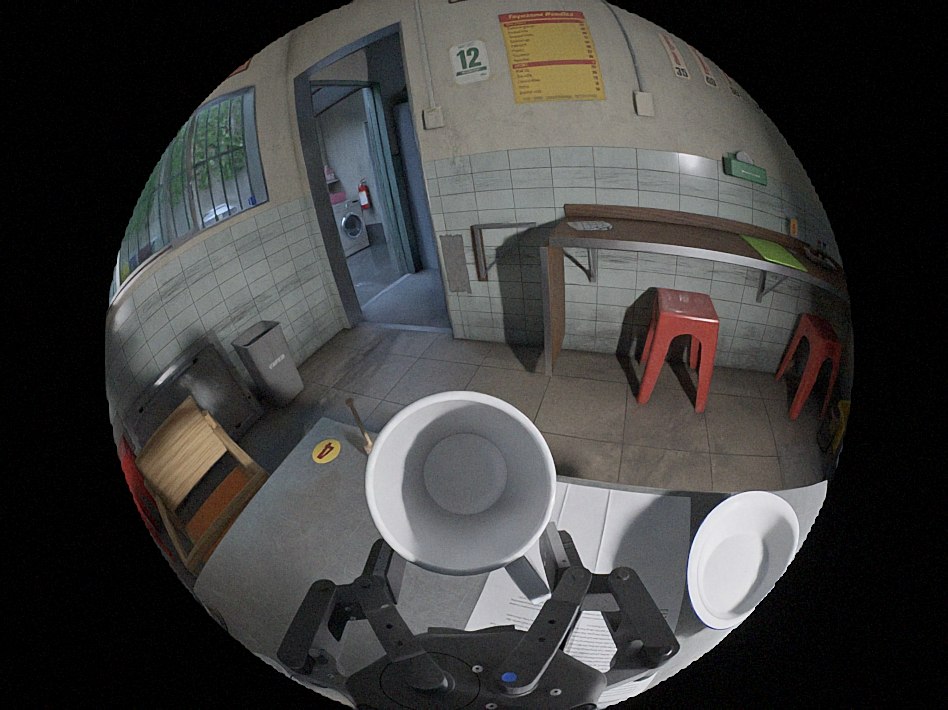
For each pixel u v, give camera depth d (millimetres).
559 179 1356
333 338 2408
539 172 1370
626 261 1454
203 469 568
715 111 820
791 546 157
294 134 1647
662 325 1205
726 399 1309
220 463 1379
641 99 946
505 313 1895
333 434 497
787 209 882
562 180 1353
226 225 1424
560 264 1450
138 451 896
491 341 2046
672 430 1246
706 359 1174
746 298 1256
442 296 2747
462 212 1634
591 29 803
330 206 2085
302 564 303
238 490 590
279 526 349
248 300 1689
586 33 830
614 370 1647
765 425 1104
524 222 1525
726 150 919
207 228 1298
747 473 950
